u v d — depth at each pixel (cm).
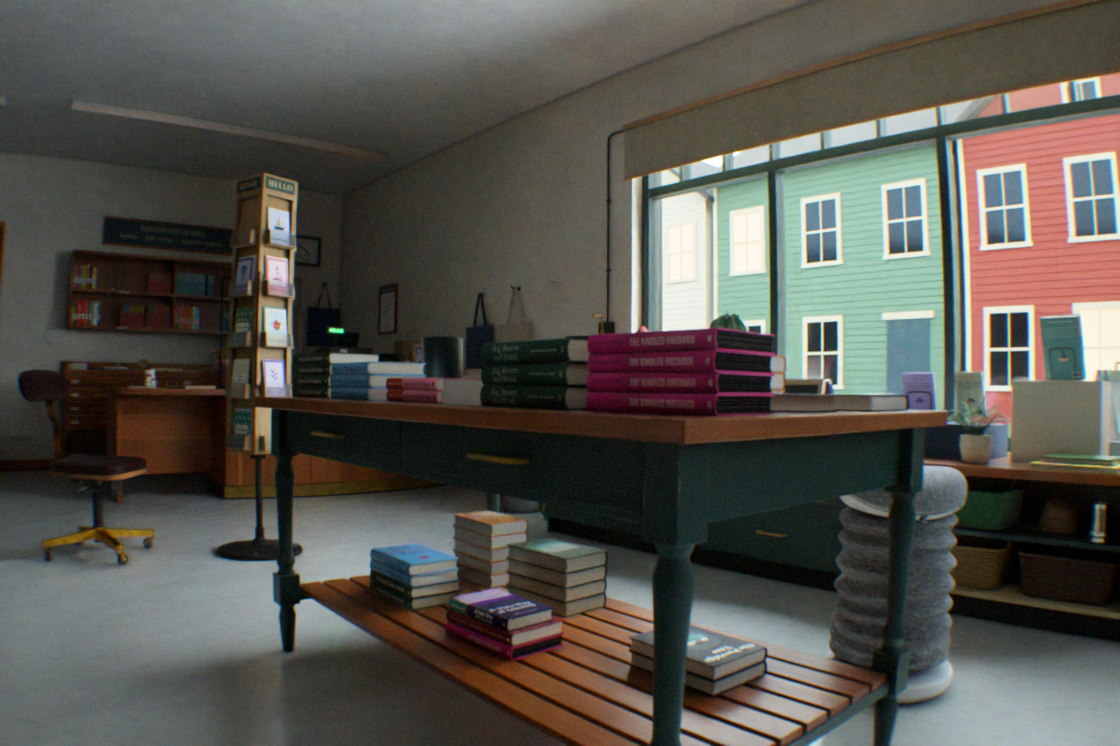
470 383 142.2
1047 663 189.4
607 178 475.0
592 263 488.2
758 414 108.4
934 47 303.7
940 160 316.6
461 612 173.5
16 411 586.6
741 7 371.6
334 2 372.4
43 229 598.2
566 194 508.8
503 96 514.0
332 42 421.7
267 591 277.1
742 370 106.1
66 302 614.1
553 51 438.7
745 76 392.7
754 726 124.8
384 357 594.7
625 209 465.2
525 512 479.2
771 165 390.8
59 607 233.7
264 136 574.7
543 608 169.5
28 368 593.3
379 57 445.9
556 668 155.5
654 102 445.8
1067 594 215.1
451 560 204.7
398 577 201.0
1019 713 159.2
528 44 429.4
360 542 376.2
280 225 340.2
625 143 460.0
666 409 107.0
